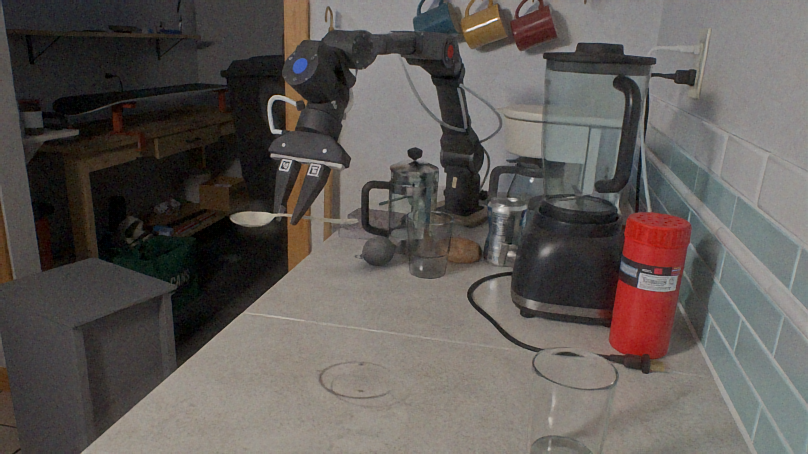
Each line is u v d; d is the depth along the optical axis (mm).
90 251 2720
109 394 1654
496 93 1584
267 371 720
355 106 1672
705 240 861
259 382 697
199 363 731
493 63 1564
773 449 570
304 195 860
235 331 813
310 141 876
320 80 839
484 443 609
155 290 1687
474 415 654
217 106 4149
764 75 727
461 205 1365
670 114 1179
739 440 632
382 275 1028
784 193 606
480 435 621
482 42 1493
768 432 585
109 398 1657
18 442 1974
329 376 716
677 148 1097
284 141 895
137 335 1696
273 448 587
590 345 819
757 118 735
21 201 2091
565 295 856
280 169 889
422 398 680
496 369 748
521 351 798
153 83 3775
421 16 1503
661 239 737
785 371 563
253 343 784
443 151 1351
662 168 1185
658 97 1369
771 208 634
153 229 3499
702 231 881
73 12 3084
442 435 618
